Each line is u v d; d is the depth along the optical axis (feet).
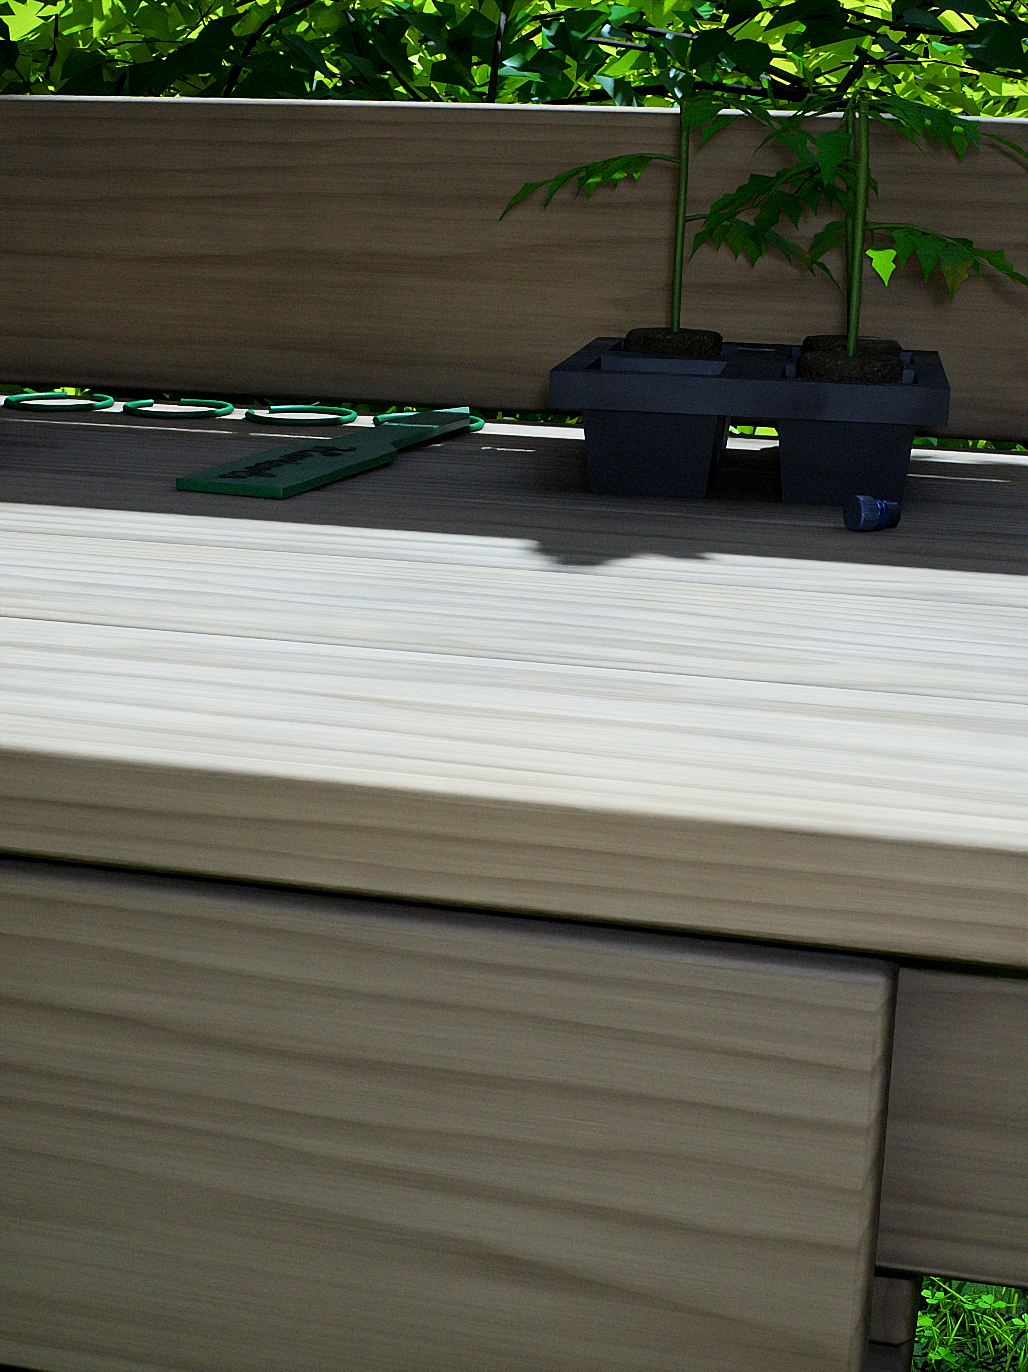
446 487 2.349
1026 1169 1.349
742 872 1.246
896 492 2.283
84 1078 1.421
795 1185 1.313
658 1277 1.352
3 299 3.111
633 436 2.308
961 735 1.414
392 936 1.339
